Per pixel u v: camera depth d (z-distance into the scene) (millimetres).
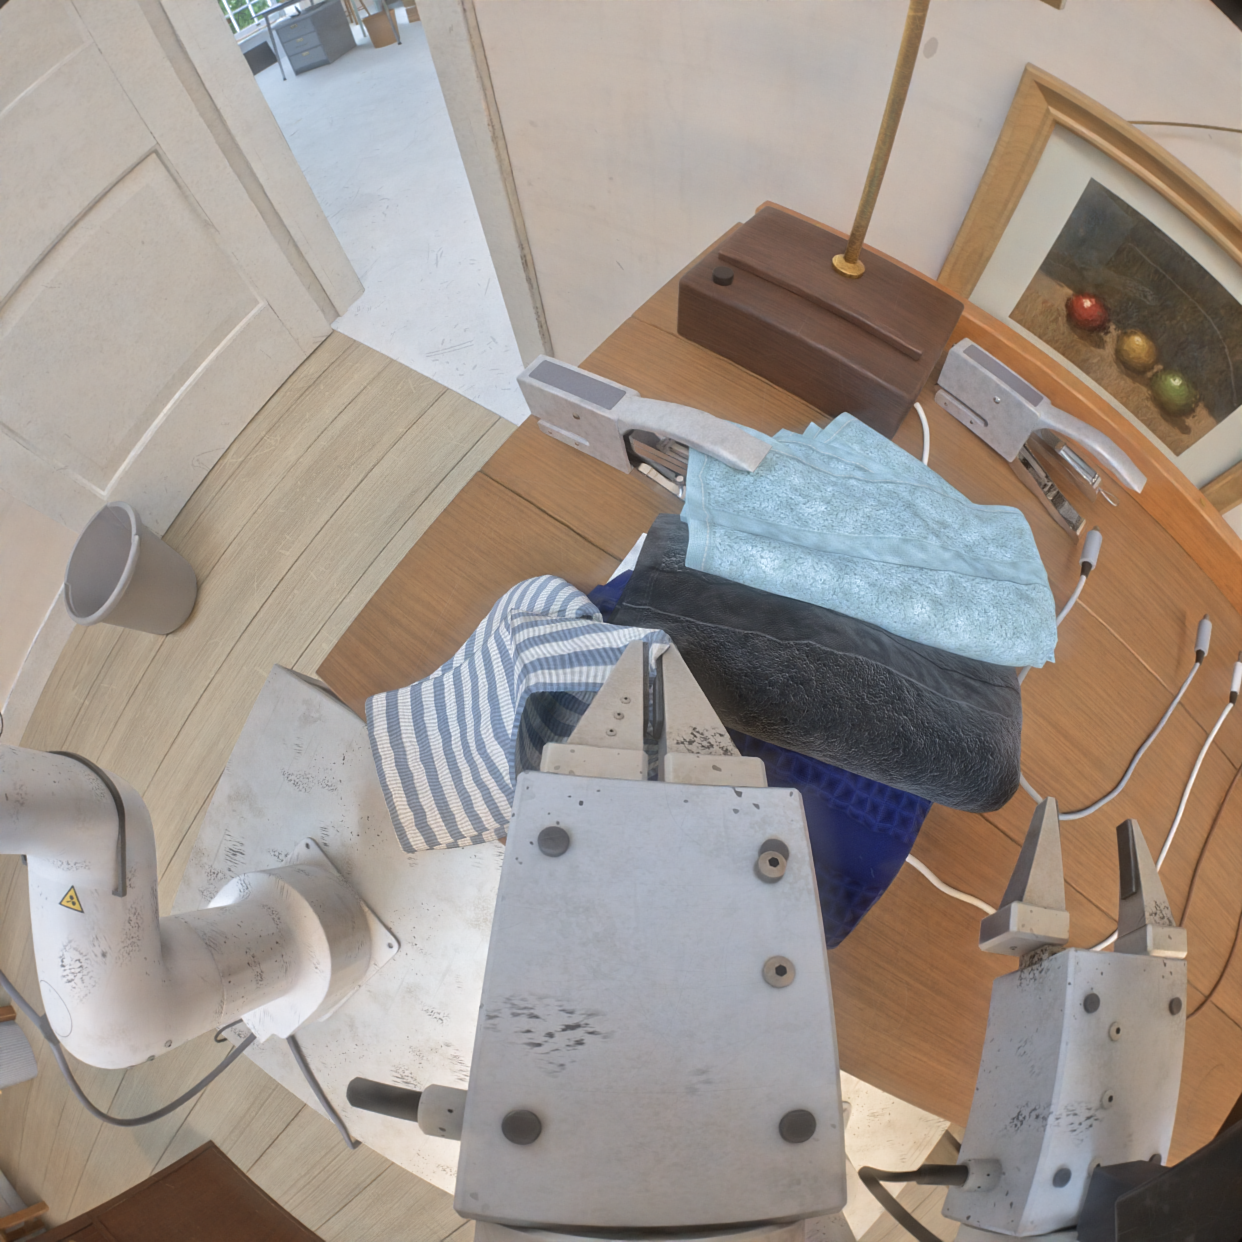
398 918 413
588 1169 58
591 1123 64
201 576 1178
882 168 228
